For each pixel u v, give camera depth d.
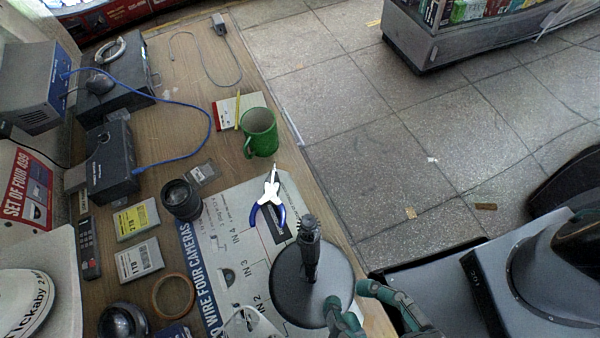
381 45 2.171
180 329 0.496
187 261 0.610
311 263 0.415
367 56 2.114
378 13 2.385
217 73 0.902
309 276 0.495
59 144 0.755
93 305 0.559
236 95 0.851
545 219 0.599
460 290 1.052
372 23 2.315
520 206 1.476
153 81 0.898
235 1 2.564
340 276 0.553
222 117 0.800
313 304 0.528
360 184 1.588
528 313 0.503
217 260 0.609
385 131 1.764
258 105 0.817
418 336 0.253
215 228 0.645
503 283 0.538
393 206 1.515
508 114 1.800
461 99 1.873
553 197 1.246
